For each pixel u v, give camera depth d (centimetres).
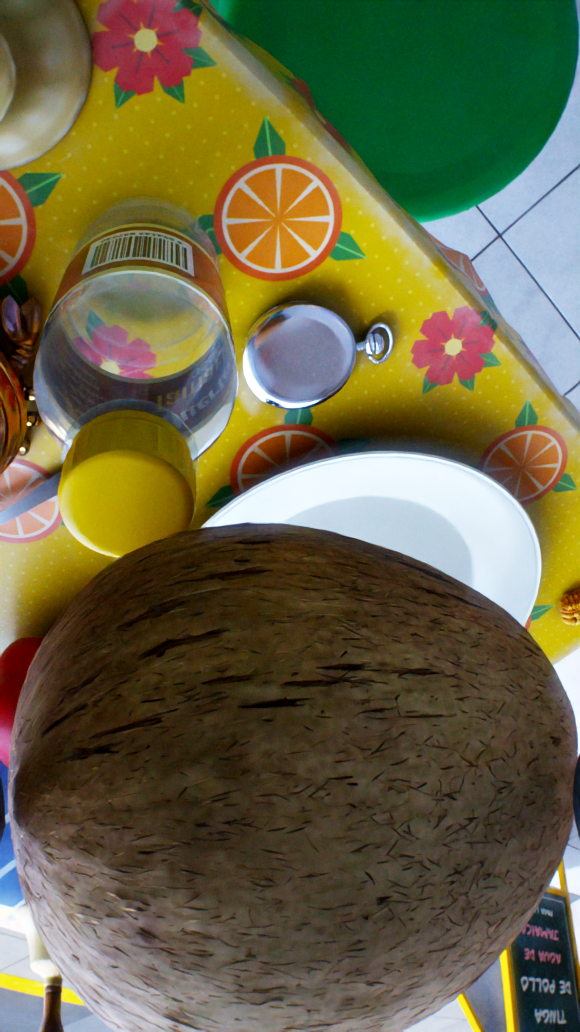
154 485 16.3
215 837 9.5
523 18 51.0
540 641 48.4
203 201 28.8
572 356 122.3
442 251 35.5
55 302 21.6
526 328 118.0
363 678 10.7
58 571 39.3
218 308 21.7
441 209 59.8
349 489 37.4
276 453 36.6
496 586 42.7
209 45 25.1
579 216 107.1
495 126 56.2
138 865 9.6
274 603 11.4
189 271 21.9
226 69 25.8
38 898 11.0
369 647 11.2
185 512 16.8
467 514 39.2
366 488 37.5
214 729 10.0
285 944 9.3
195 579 11.9
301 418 35.6
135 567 12.9
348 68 52.4
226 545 12.9
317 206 29.5
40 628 41.7
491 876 10.7
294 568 12.3
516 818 11.2
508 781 11.3
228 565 12.2
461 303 32.9
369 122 55.1
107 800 10.0
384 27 50.8
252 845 9.4
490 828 10.8
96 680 11.0
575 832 236.3
